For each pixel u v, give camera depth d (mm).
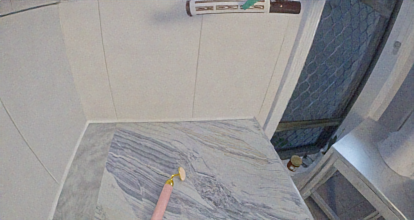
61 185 263
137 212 257
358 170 383
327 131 952
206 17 326
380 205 317
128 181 302
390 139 415
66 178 278
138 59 352
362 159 417
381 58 595
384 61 581
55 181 249
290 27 374
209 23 334
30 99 201
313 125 785
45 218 199
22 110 183
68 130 316
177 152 378
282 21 354
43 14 211
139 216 252
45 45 230
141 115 440
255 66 415
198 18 324
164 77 389
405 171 351
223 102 464
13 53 159
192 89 422
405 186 325
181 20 321
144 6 291
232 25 344
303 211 281
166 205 268
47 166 232
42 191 208
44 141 232
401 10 456
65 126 304
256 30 359
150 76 381
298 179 954
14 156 161
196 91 428
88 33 295
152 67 369
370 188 349
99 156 338
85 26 286
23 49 178
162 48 348
